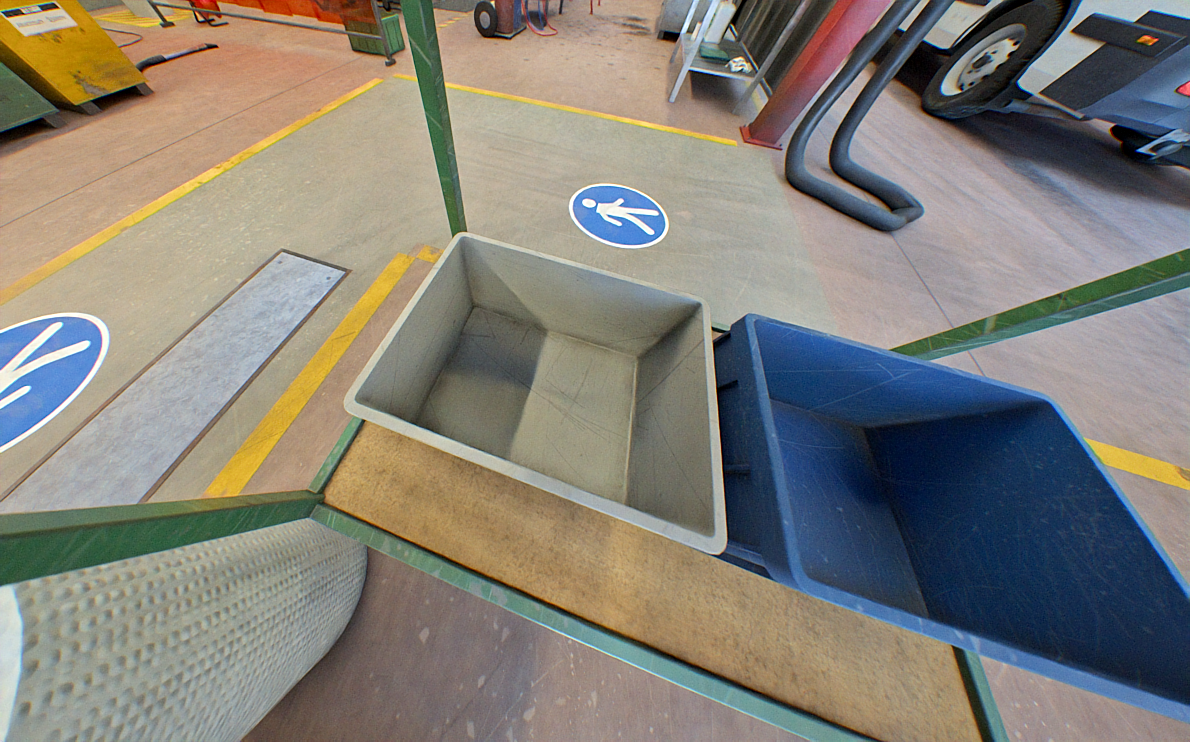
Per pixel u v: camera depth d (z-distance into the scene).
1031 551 0.293
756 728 0.463
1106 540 0.254
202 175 1.244
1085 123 2.506
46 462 0.617
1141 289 0.288
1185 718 0.175
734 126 1.862
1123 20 1.382
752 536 0.263
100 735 0.181
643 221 1.223
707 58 1.989
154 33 2.349
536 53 2.521
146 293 0.883
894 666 0.332
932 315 1.014
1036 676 0.507
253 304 0.881
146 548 0.201
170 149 1.351
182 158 1.312
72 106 1.491
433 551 0.375
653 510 0.325
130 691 0.200
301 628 0.370
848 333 0.945
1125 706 0.485
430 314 0.385
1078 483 0.277
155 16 2.603
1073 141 2.193
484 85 2.014
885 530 0.402
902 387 0.371
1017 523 0.307
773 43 1.945
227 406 0.707
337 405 0.726
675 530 0.226
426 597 0.536
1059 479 0.289
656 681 0.490
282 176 1.269
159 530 0.206
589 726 0.458
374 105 1.733
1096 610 0.249
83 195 1.131
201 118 1.539
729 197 1.371
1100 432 0.791
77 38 1.385
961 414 0.374
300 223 1.101
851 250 1.198
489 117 1.720
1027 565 0.292
